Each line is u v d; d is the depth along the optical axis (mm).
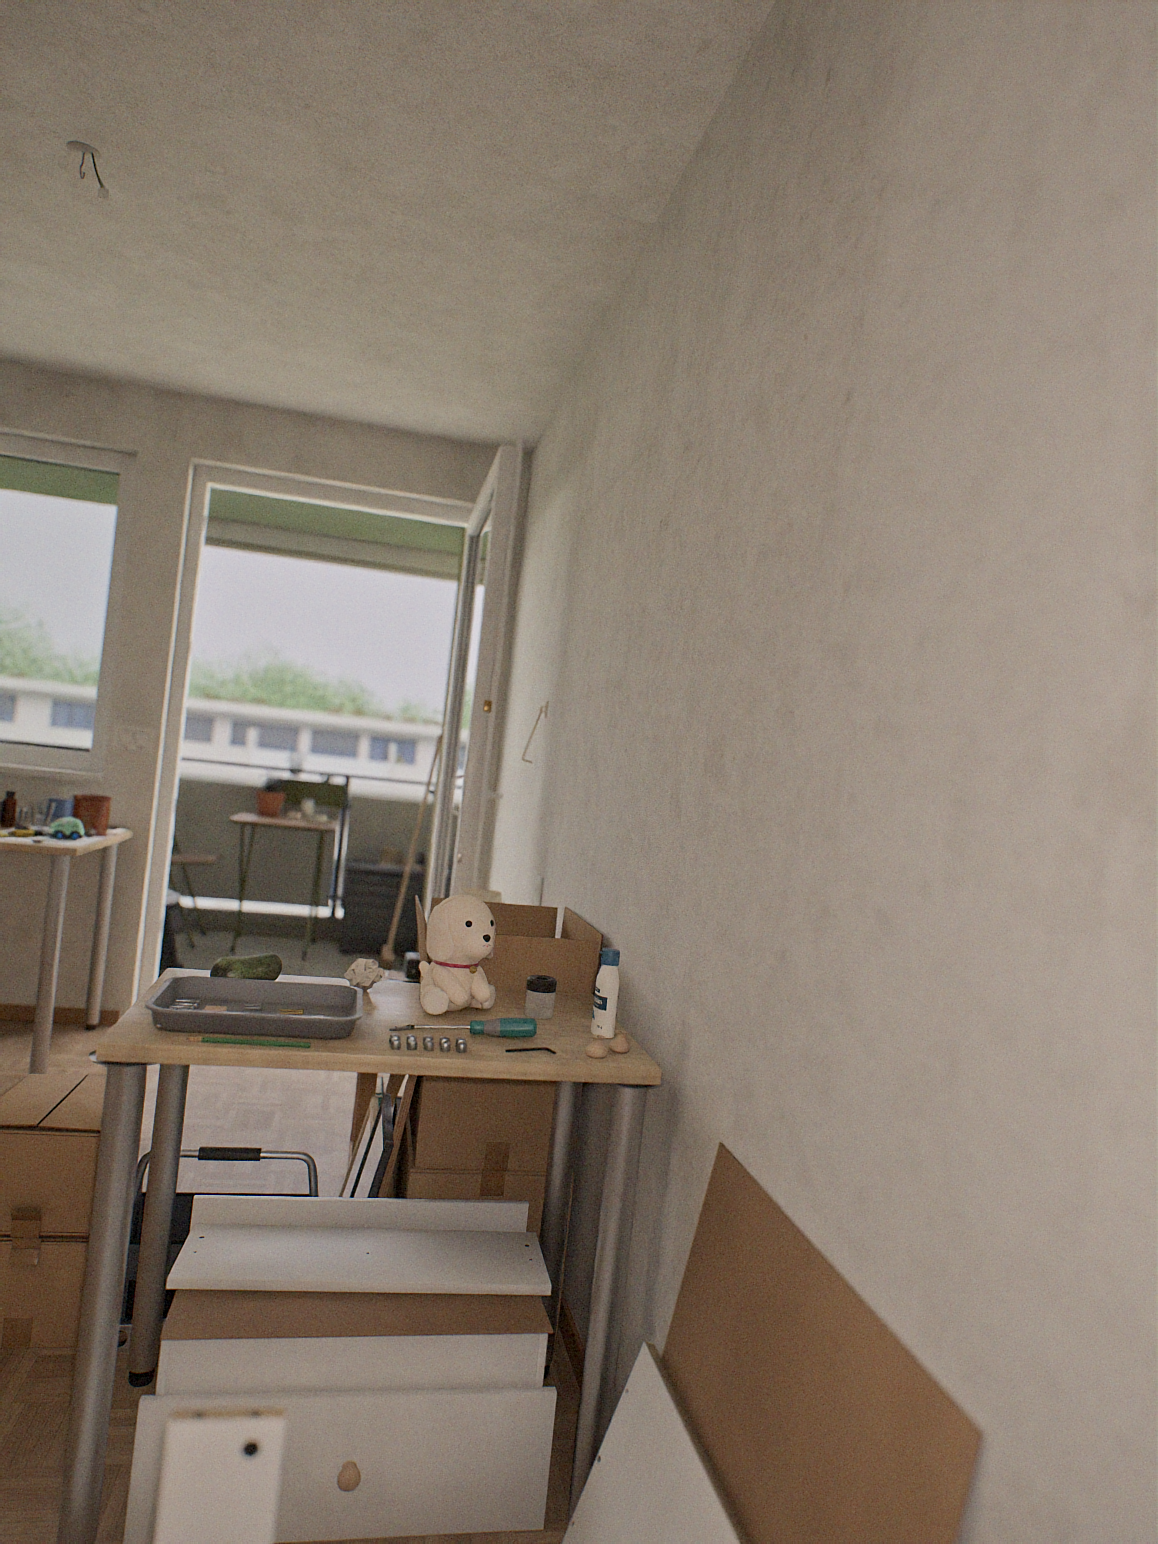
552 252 2533
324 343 3256
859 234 1239
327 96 2022
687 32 1746
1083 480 785
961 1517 777
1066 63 864
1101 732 737
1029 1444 732
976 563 917
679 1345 1311
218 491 5369
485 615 3108
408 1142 2119
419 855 6050
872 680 1086
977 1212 818
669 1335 1347
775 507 1417
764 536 1447
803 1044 1155
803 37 1508
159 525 3871
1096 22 829
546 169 2187
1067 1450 695
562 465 3325
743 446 1578
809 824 1201
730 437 1645
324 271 2764
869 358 1176
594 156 2123
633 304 2496
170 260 2797
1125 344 755
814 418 1315
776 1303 1114
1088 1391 682
